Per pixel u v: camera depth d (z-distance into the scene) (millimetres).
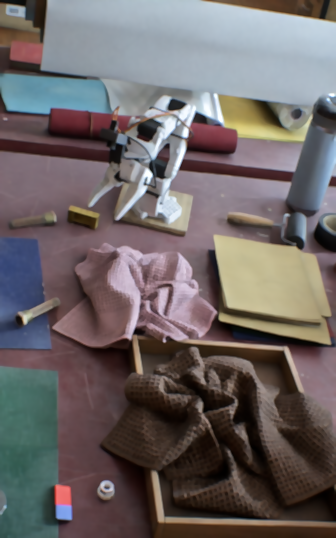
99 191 1431
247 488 1111
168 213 1648
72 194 1690
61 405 1186
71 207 1593
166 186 1576
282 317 1425
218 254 1550
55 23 1859
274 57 1994
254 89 2035
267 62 1999
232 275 1504
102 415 1187
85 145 1841
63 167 1777
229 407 1132
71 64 1921
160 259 1480
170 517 1018
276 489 1110
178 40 1929
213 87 2016
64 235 1557
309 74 2035
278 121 2187
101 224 1617
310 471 1139
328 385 1351
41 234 1543
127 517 1047
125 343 1291
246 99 2271
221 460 1108
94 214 1589
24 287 1395
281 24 1987
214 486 1059
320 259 1683
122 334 1274
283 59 2001
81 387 1226
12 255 1465
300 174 1776
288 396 1275
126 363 1291
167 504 1070
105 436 1154
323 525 1058
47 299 1384
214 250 1610
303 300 1484
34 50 2188
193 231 1669
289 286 1514
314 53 2008
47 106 1956
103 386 1237
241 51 1971
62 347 1291
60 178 1735
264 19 1979
